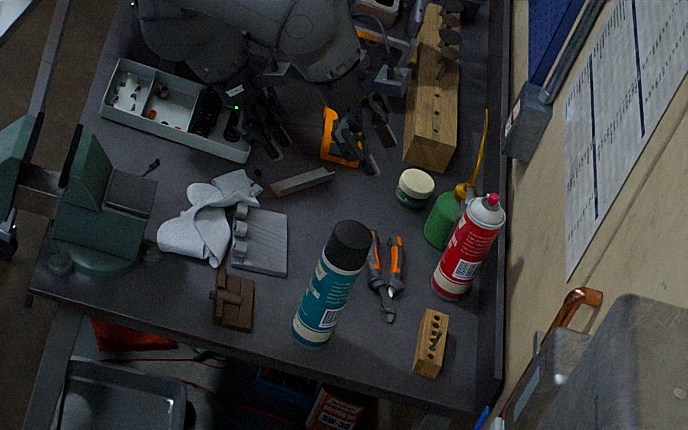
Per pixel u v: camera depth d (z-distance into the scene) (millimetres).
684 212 2227
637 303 1951
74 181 2622
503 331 2926
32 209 2698
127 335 3562
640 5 2680
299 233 2967
